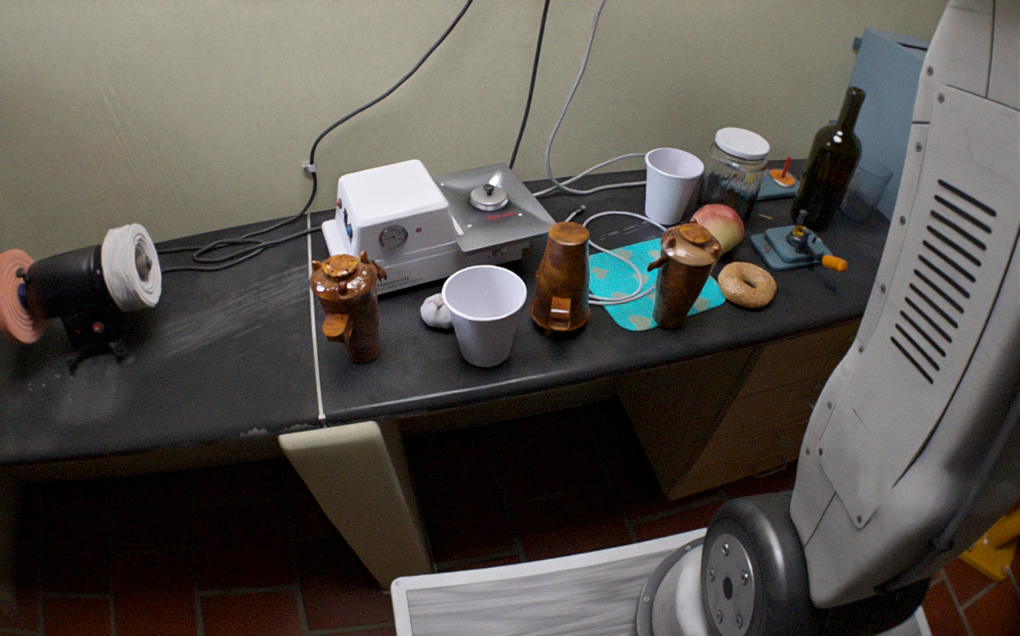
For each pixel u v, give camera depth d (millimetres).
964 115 157
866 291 824
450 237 760
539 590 497
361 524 885
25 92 607
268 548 1291
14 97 604
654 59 864
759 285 803
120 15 588
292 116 799
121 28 603
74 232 819
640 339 753
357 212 707
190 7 619
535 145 949
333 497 788
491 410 1542
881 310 227
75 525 1259
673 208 892
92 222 818
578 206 936
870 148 968
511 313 637
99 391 671
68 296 620
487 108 874
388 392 691
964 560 1171
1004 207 144
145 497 1356
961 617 1053
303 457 687
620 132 966
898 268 212
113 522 1287
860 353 244
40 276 606
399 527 926
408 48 765
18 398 650
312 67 748
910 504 191
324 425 675
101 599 1117
